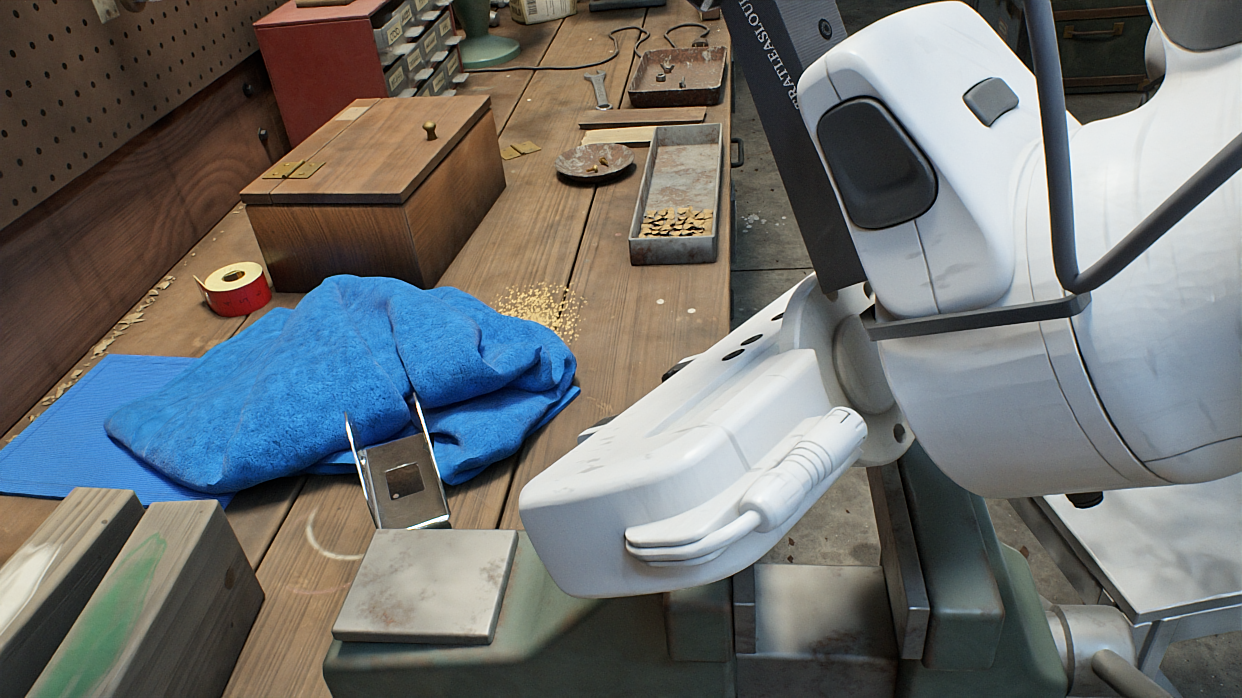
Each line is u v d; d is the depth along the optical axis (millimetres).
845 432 219
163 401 734
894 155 200
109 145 860
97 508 524
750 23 230
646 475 216
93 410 760
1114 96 3369
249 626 546
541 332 747
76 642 440
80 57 823
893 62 200
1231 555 700
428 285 870
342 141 931
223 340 842
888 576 348
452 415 660
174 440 667
